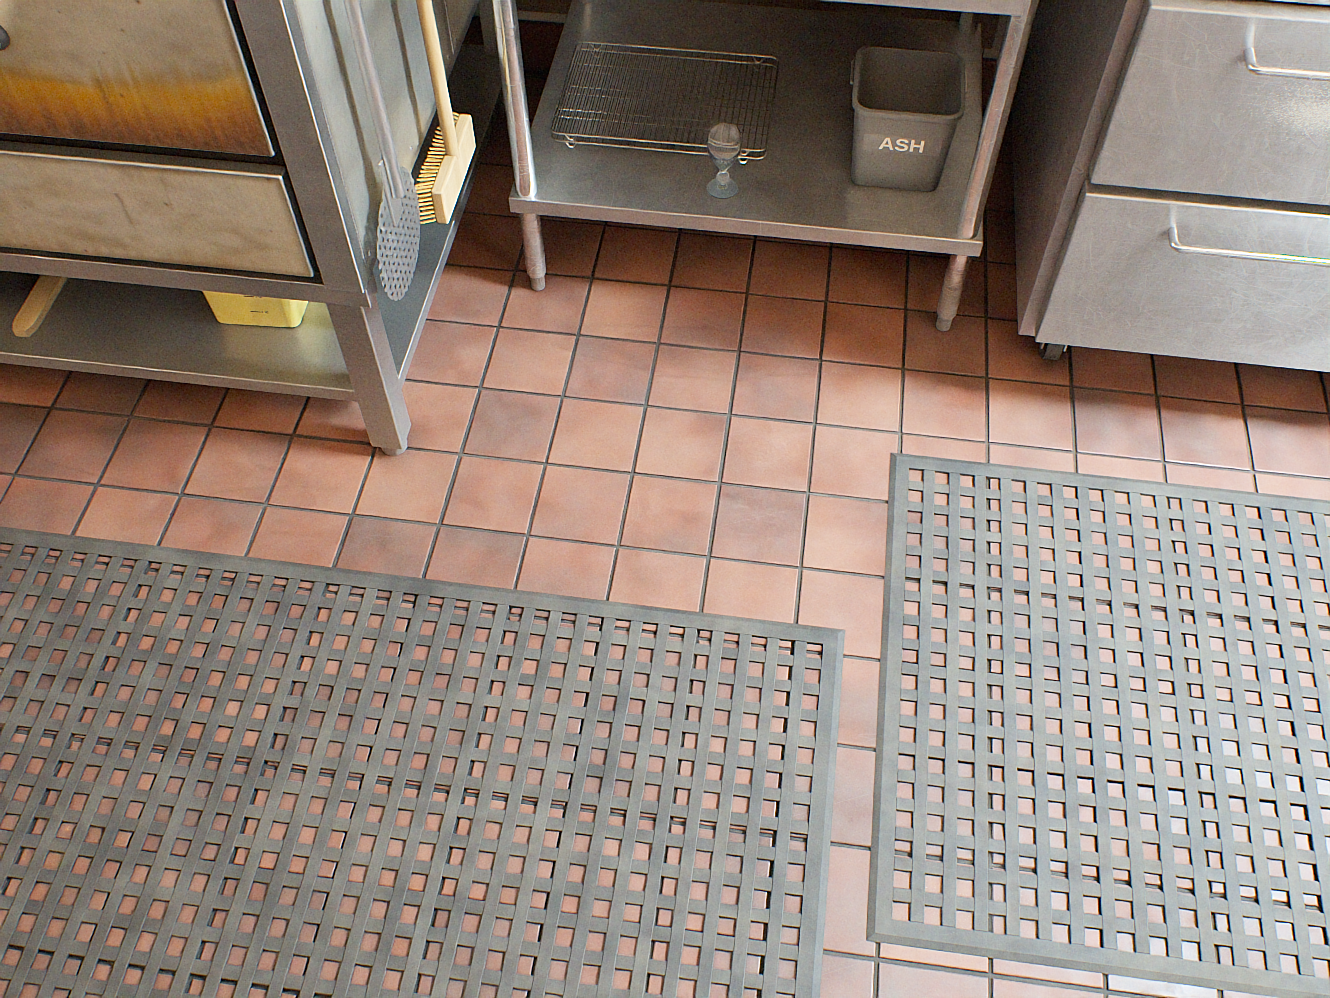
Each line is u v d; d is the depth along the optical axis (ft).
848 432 7.545
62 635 6.759
